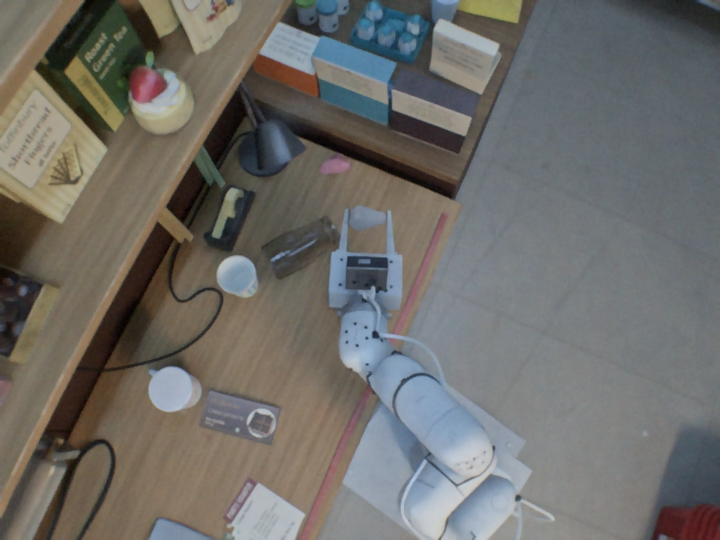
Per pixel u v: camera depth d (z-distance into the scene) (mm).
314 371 1110
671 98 2278
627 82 2293
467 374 1955
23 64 349
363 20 1200
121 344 1117
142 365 1107
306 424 1082
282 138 815
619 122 2238
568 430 1907
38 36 350
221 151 1236
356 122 1204
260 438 1062
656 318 2018
